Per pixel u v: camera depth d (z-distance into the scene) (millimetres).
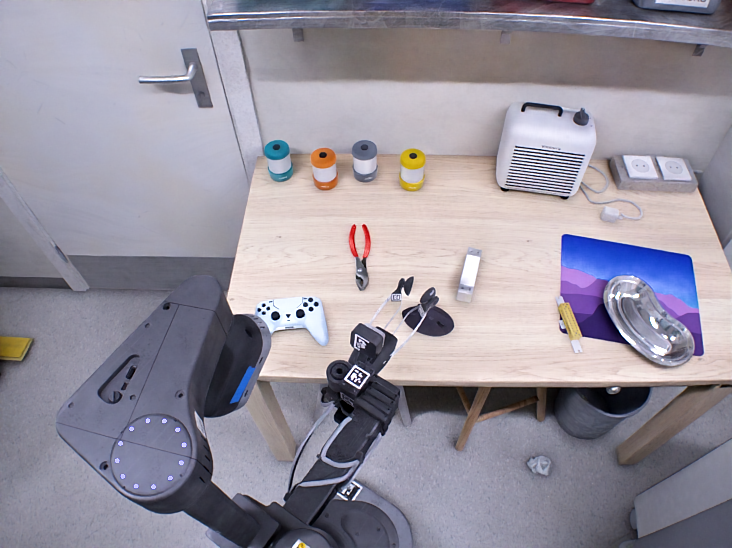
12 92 1382
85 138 1523
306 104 1410
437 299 1062
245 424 1875
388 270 1313
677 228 1363
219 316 504
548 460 1736
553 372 1150
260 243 1370
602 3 949
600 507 1671
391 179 1482
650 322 1201
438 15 936
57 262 2037
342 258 1337
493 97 1364
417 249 1346
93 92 1386
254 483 1758
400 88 1357
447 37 1230
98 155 1579
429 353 1186
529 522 1659
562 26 936
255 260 1341
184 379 453
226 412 594
